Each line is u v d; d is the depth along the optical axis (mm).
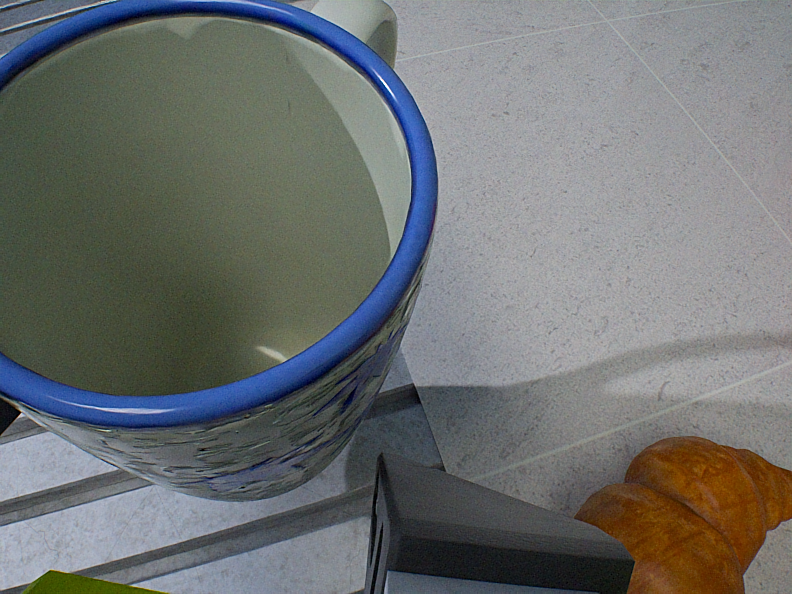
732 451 216
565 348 270
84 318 148
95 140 127
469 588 60
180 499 238
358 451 248
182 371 212
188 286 191
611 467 240
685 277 289
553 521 73
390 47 158
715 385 258
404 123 102
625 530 180
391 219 126
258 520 234
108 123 126
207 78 128
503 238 303
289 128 139
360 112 119
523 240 302
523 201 316
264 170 155
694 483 191
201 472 101
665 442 210
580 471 240
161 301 185
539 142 339
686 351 267
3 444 250
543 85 365
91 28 106
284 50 118
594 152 334
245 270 195
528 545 62
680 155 333
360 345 84
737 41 392
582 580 62
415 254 90
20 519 234
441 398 258
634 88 364
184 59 122
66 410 74
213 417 77
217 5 111
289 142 143
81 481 242
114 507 236
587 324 276
